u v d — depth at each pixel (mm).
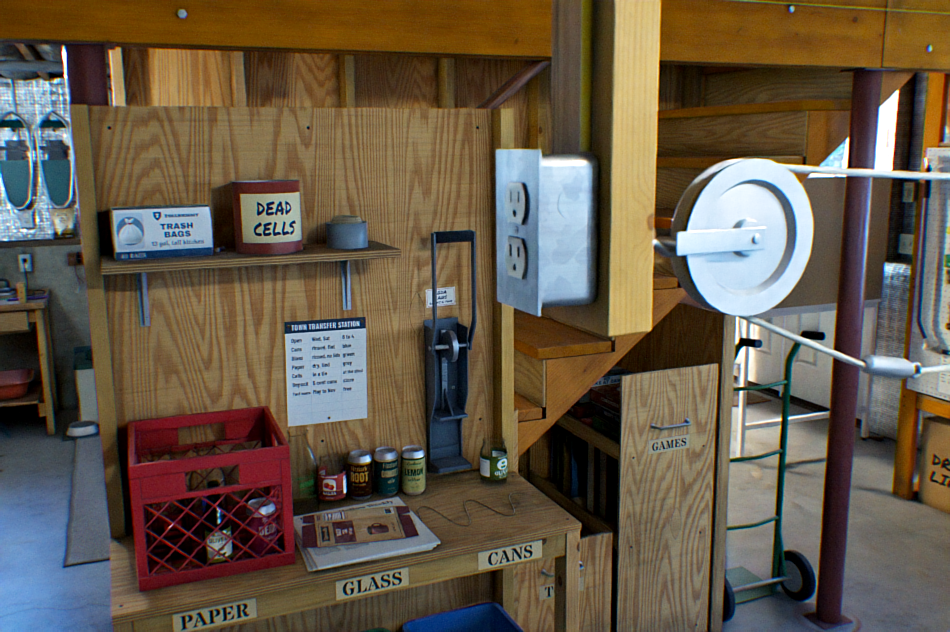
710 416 3035
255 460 1871
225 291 2151
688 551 3101
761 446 5254
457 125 2311
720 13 2617
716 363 3014
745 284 706
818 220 4890
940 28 2967
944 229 4101
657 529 3029
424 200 2311
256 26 2113
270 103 3249
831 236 4944
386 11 2228
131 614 1751
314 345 2261
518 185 608
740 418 4964
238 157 2109
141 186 2035
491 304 2440
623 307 614
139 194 2037
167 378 2133
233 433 2168
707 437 3046
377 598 2459
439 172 2314
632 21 579
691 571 3123
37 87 5868
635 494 2966
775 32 2706
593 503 3238
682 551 3090
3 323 5390
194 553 1860
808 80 3299
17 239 5975
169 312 2108
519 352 2906
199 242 1972
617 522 2970
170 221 1938
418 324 2365
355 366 2315
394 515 2157
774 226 707
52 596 3569
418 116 2266
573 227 601
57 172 5934
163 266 1866
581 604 2957
